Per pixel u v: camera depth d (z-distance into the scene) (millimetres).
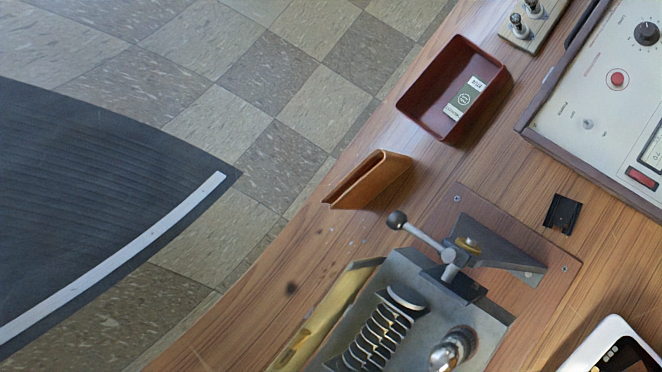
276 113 1546
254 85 1568
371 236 700
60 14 1618
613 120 632
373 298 493
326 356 481
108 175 1500
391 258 502
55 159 1513
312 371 478
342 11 1631
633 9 670
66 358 1403
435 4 1636
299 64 1585
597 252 693
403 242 698
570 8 786
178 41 1603
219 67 1583
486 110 745
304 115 1544
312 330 445
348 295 472
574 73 648
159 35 1608
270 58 1591
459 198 693
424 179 719
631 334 616
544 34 758
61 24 1611
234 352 667
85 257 1451
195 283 1429
